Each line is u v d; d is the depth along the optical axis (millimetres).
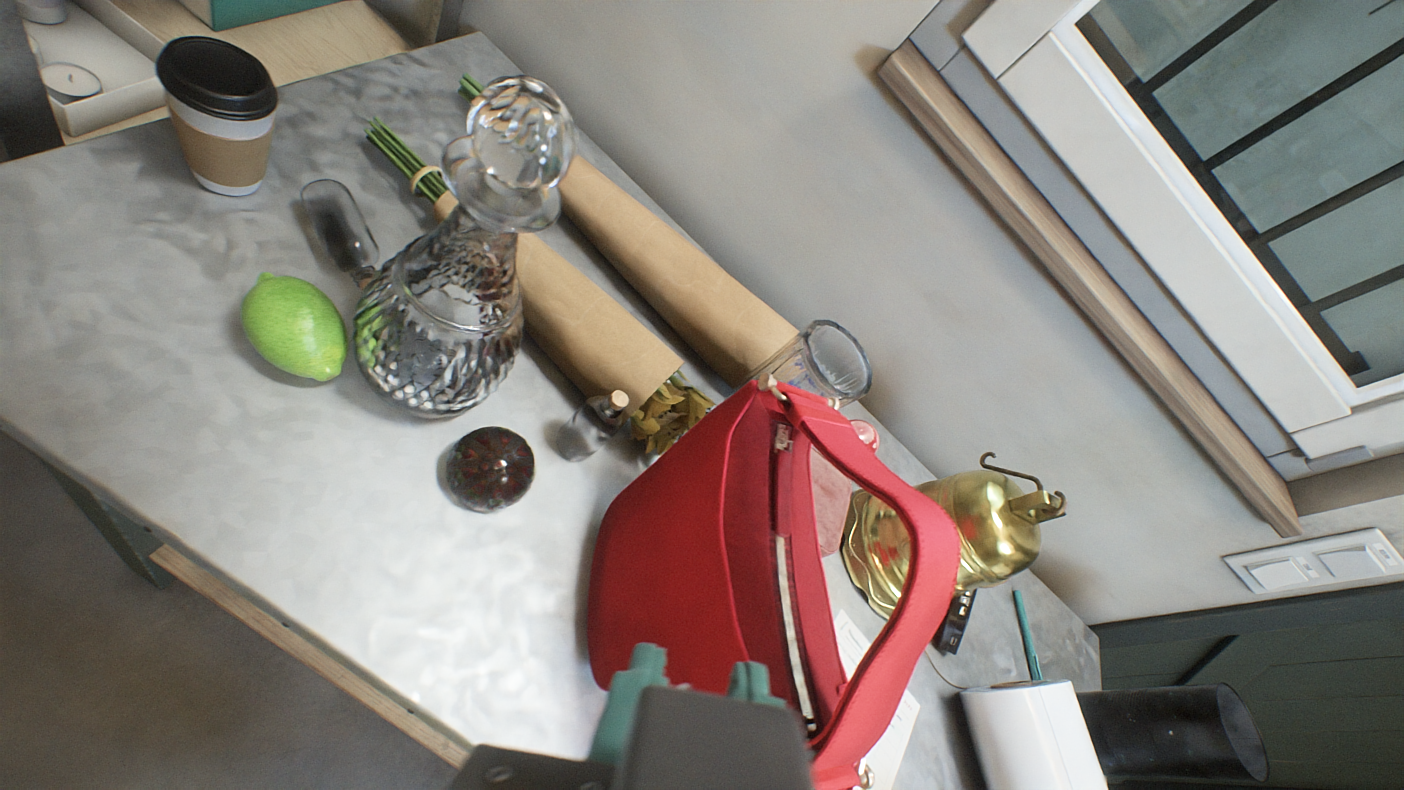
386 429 463
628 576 446
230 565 375
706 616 377
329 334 419
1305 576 749
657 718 99
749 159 710
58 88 499
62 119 490
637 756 89
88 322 385
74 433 359
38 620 881
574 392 579
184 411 395
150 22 585
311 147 529
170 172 453
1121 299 667
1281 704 1276
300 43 675
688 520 419
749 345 638
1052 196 656
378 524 432
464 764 111
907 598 281
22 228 387
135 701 903
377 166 560
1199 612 861
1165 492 765
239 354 427
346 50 707
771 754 95
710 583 384
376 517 433
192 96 385
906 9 554
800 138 670
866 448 390
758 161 707
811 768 94
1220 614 839
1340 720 1236
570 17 690
